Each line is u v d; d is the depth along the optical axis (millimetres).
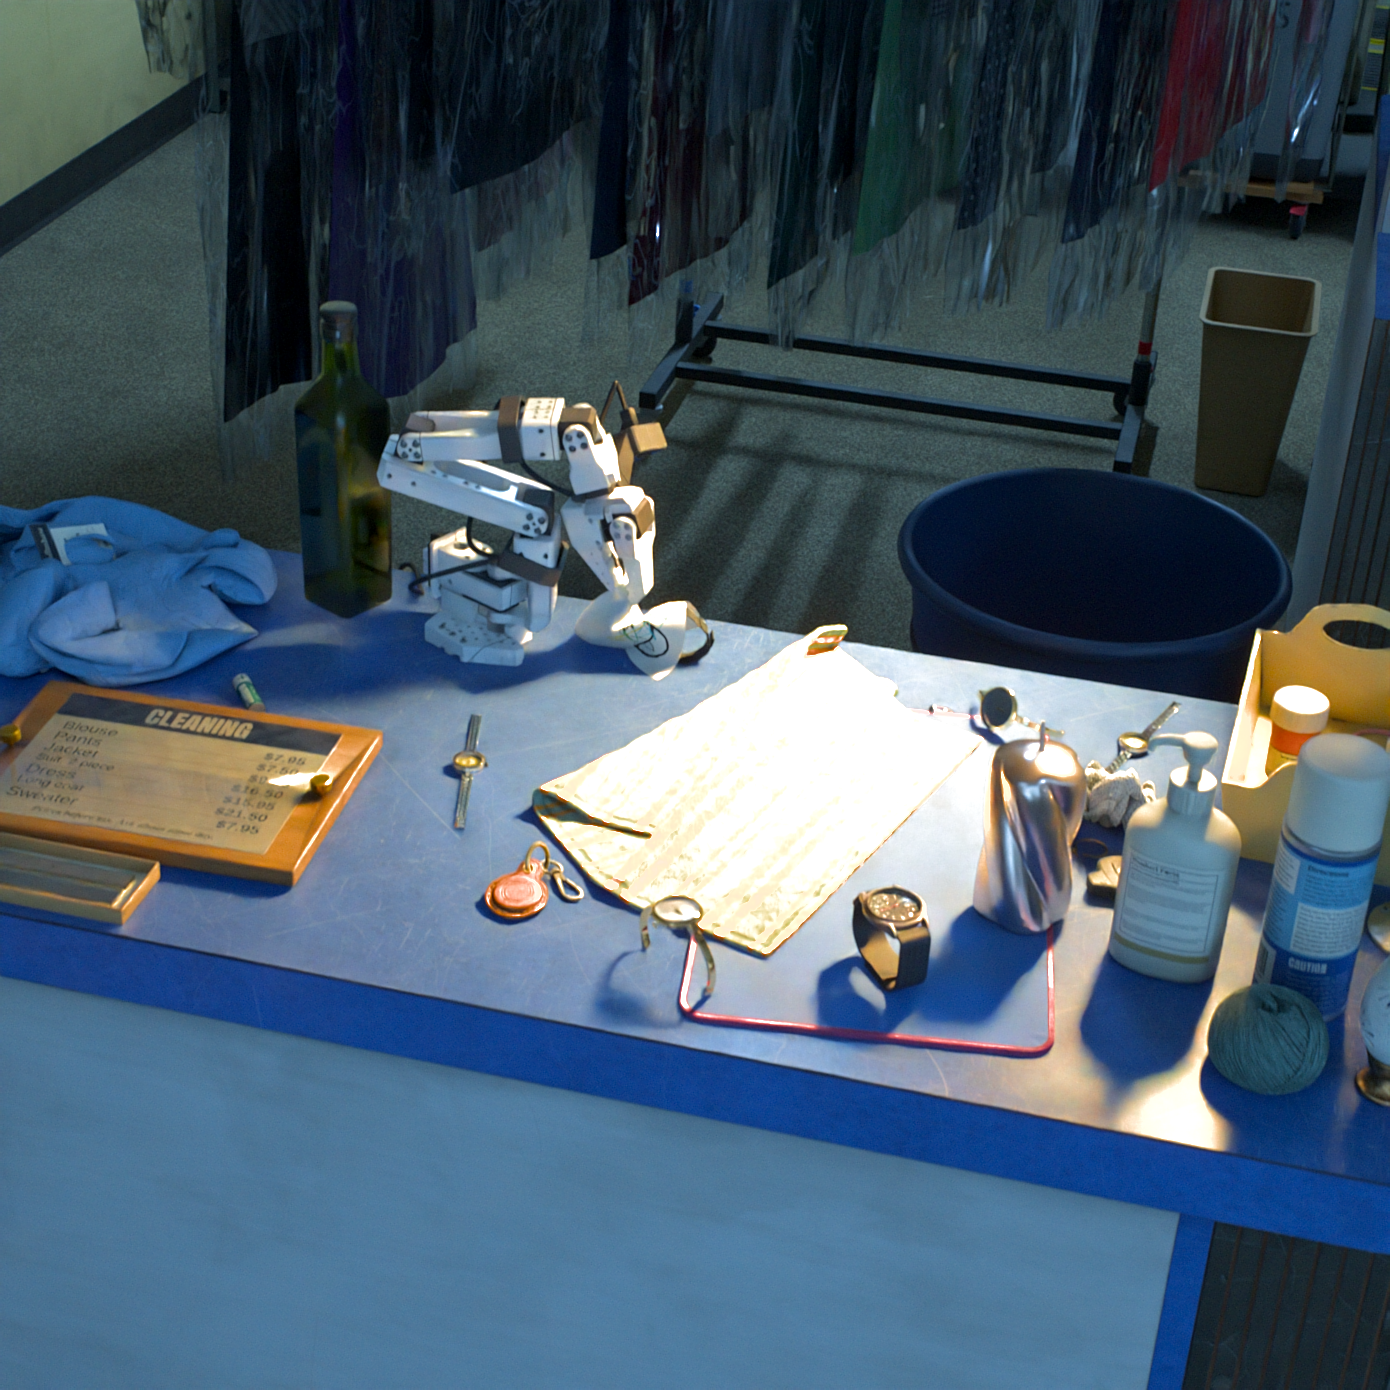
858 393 4544
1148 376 4507
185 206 5605
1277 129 5621
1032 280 5438
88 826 1768
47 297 5095
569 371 4883
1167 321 5262
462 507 1971
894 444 4652
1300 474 4617
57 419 4580
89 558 2048
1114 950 1705
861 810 1849
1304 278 4557
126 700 1920
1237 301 4601
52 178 5463
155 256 5325
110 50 5642
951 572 3627
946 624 3328
